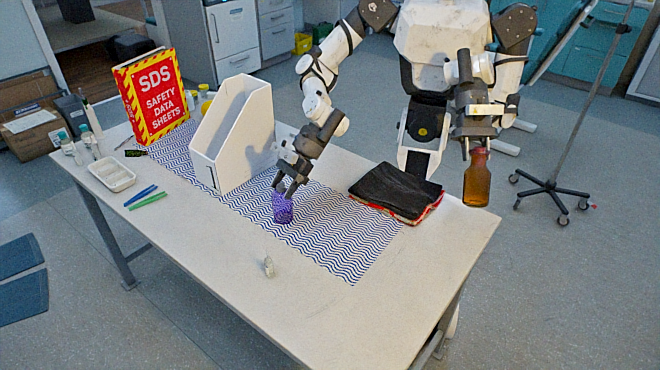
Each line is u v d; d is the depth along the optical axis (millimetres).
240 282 1018
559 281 2032
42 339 1718
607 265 2122
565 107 3631
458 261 1088
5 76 2860
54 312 1828
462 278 1041
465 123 1017
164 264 2075
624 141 3170
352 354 869
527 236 2289
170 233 1151
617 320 1850
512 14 1088
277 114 3403
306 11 5075
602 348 1736
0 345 1688
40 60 3002
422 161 1456
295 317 940
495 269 2090
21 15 2790
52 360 1644
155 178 1358
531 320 1847
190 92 1768
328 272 1050
